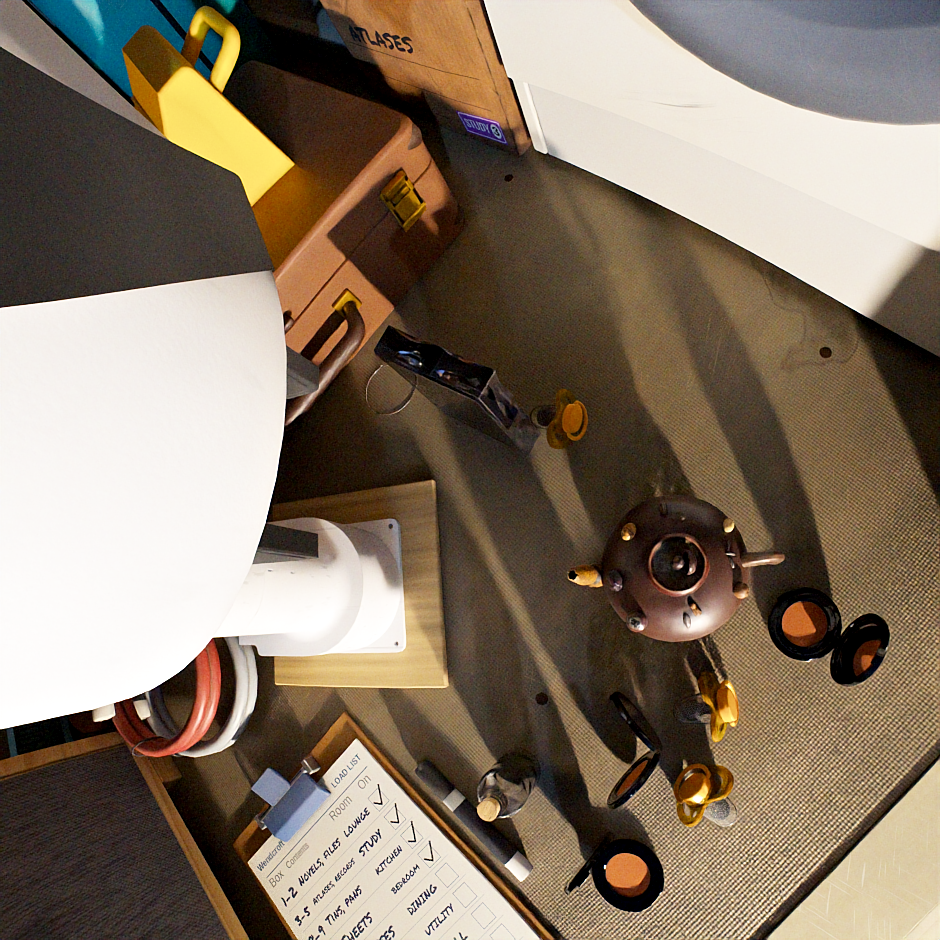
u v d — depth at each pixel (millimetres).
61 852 404
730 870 357
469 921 407
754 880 350
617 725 414
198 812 535
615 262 508
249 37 658
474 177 596
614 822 395
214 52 640
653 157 431
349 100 474
